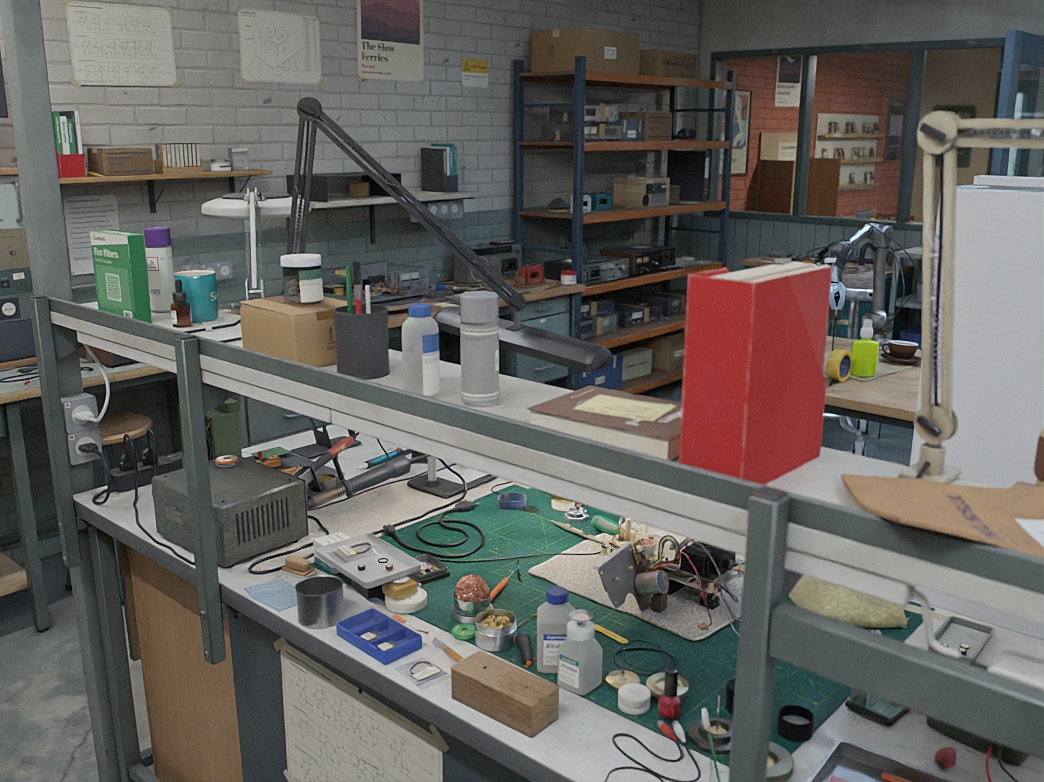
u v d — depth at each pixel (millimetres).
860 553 874
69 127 3386
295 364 1421
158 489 1860
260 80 4123
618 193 5714
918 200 9736
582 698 1372
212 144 4018
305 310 1499
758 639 930
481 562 1798
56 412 2026
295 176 1709
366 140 4607
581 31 4974
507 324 1785
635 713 1326
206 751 2115
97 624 2239
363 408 1329
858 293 4524
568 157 5736
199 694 2081
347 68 4451
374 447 2456
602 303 5585
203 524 1662
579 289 5028
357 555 1713
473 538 1903
